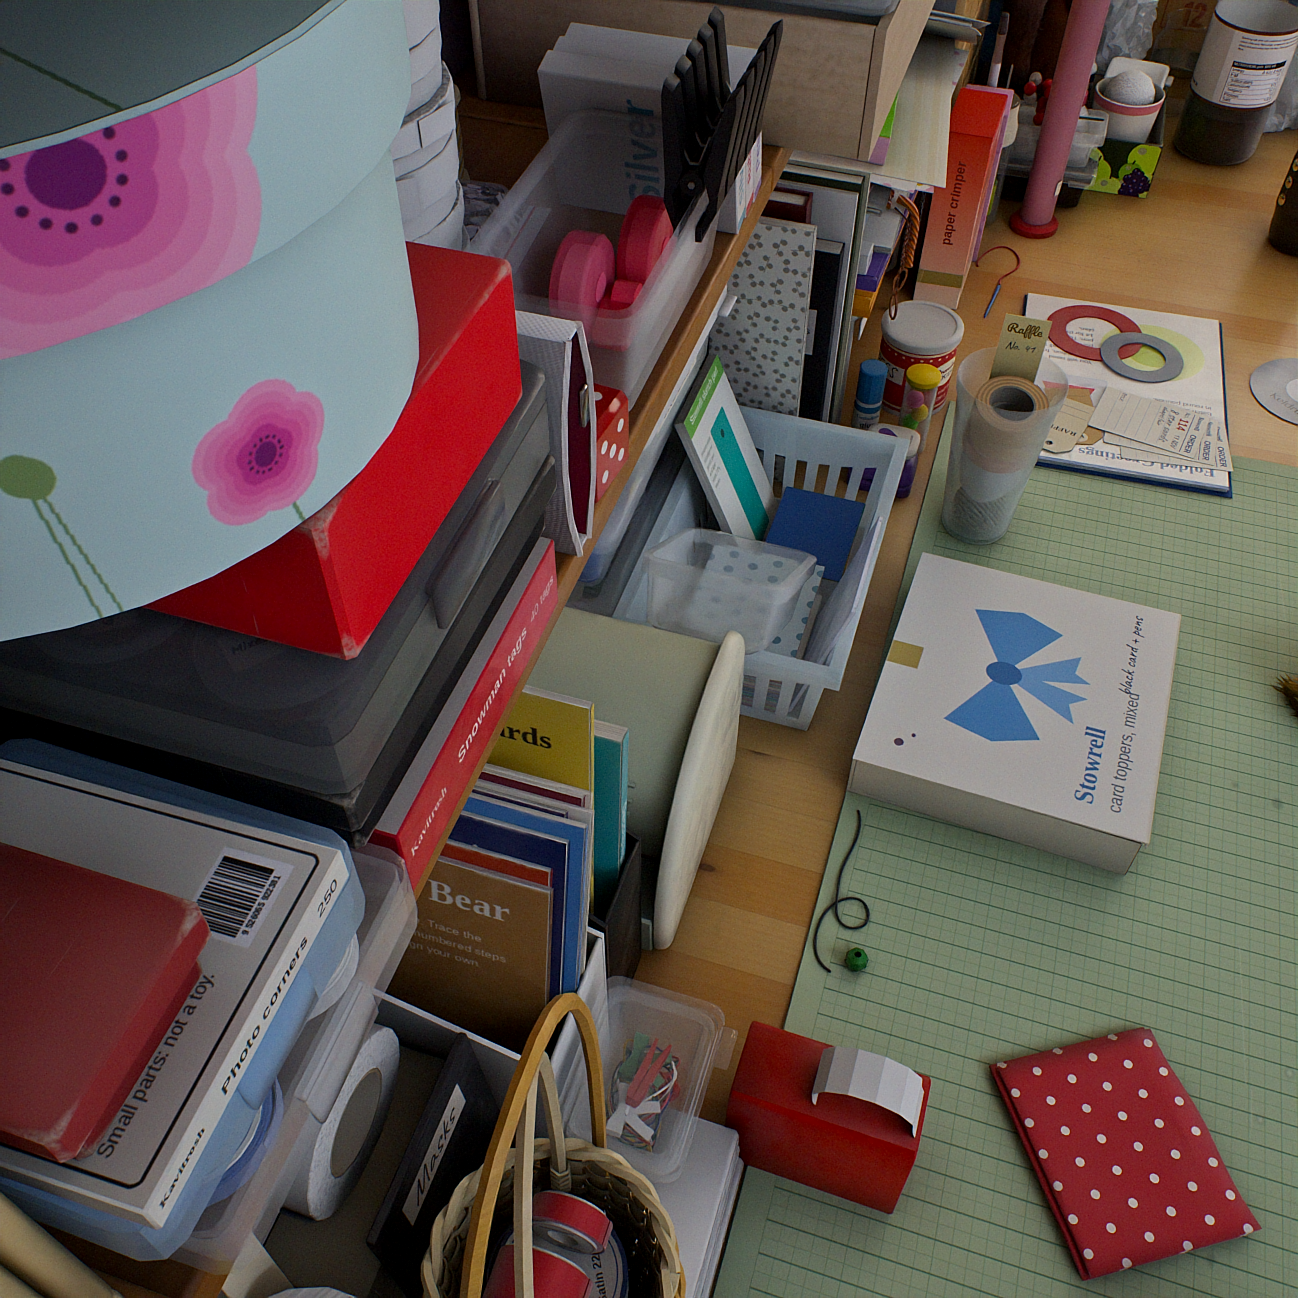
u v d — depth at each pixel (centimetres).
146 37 22.0
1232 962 88.6
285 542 29.8
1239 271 146.6
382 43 25.3
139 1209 26.2
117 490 25.1
